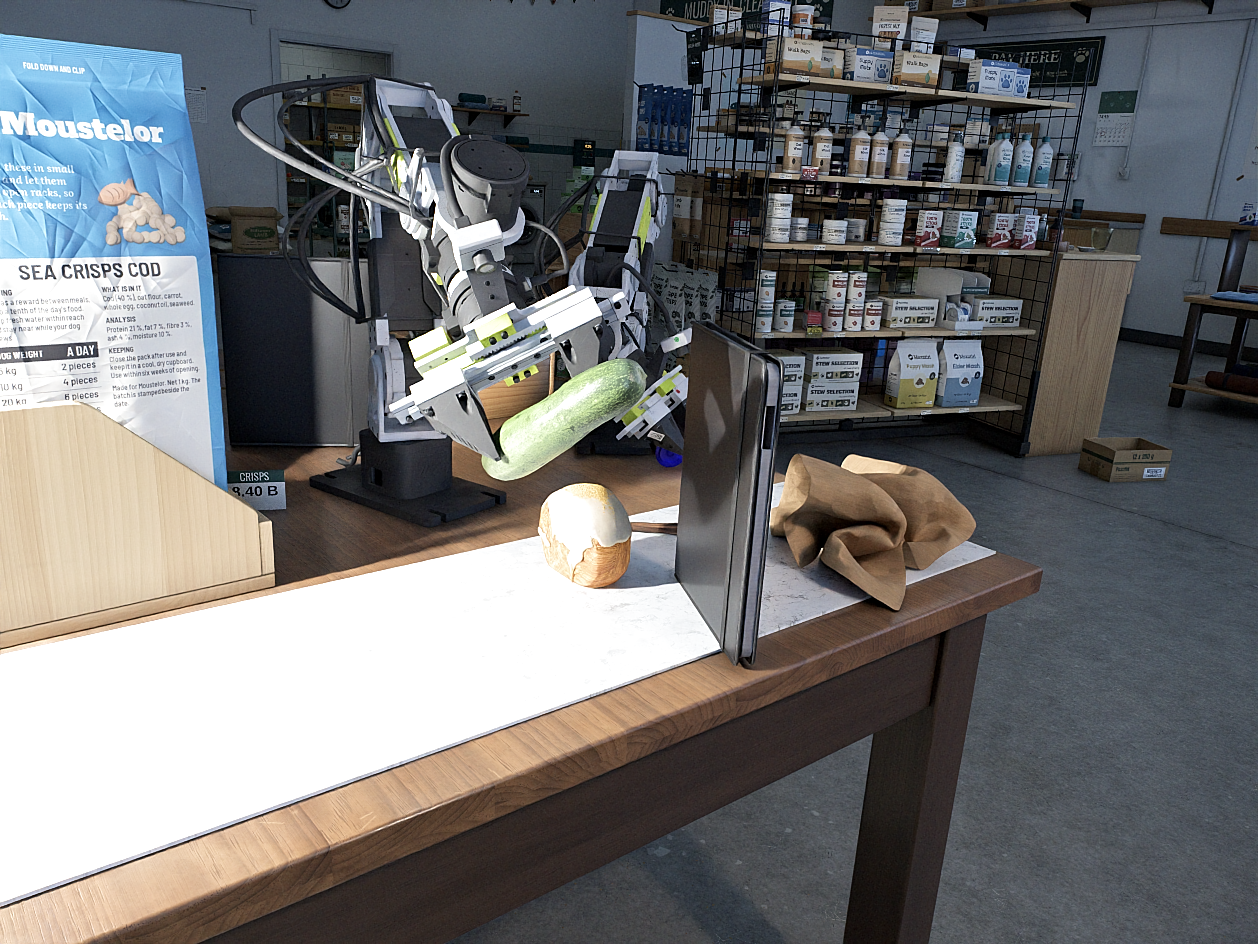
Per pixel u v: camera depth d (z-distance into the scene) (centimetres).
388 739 67.1
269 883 54.8
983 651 242.6
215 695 71.2
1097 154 772.4
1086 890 161.4
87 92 76.6
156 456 80.2
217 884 53.5
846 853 167.1
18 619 76.7
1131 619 265.8
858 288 370.2
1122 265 409.8
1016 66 369.0
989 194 406.9
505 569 96.1
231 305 125.8
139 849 55.3
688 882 158.1
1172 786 191.3
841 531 97.1
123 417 79.7
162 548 82.5
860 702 97.1
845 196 386.7
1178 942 151.3
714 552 83.8
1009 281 423.2
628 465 132.9
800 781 186.2
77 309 75.6
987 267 434.9
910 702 103.4
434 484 114.4
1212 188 712.5
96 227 76.0
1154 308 755.9
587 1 1125.9
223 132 922.2
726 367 80.0
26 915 50.6
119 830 56.8
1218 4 692.6
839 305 368.1
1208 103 706.5
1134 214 755.8
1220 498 378.5
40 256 73.5
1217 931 154.0
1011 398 426.5
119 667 74.3
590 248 128.7
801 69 334.7
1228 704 223.8
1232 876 166.8
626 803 78.9
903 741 109.8
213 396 84.7
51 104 74.8
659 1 1130.7
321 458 128.4
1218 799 188.0
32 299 73.6
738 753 86.6
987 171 388.5
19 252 72.7
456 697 72.8
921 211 376.5
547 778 66.4
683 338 126.2
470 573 94.7
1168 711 219.2
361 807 60.4
